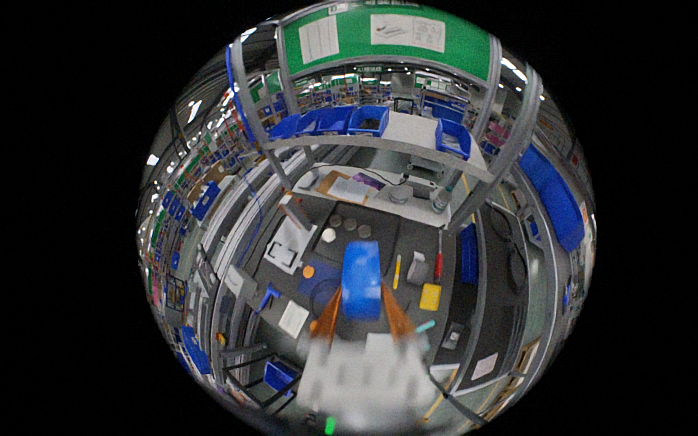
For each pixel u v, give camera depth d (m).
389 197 0.669
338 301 0.135
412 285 0.461
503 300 0.298
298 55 0.170
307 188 0.710
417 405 0.358
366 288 0.152
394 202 0.652
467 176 2.000
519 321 0.205
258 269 0.491
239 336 0.538
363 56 0.208
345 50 0.181
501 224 0.491
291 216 0.467
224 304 0.424
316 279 0.478
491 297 0.321
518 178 0.234
